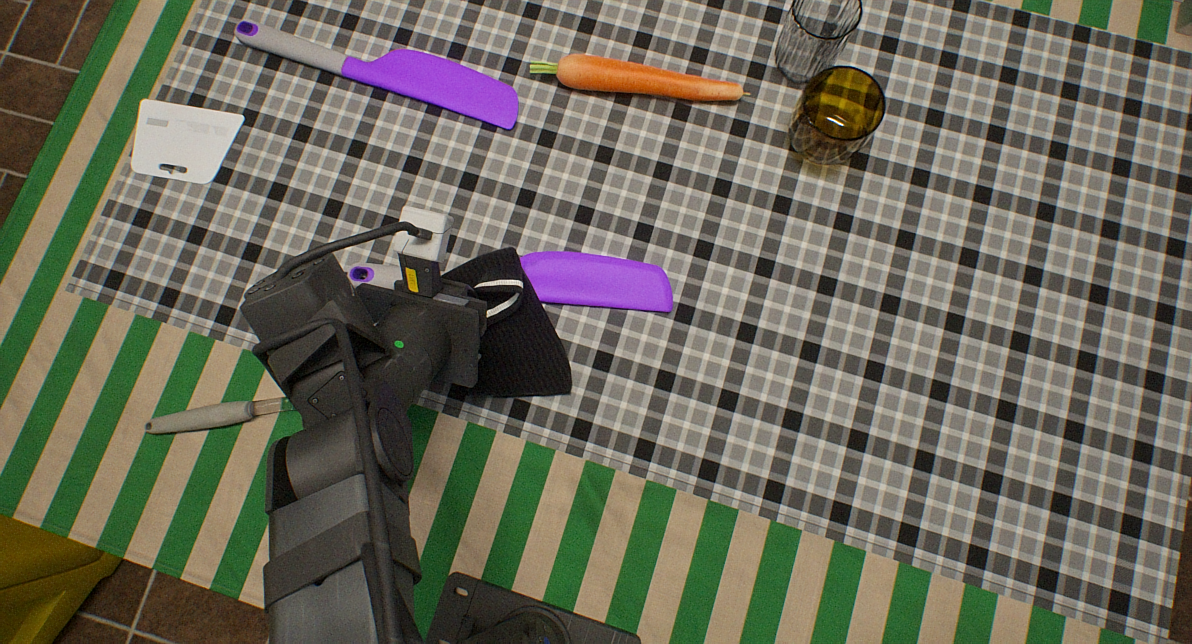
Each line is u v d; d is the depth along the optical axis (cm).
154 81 76.2
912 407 66.6
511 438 67.3
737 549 64.6
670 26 75.5
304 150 73.9
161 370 69.7
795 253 70.0
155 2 78.2
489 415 67.7
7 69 158.9
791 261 69.8
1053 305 68.1
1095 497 64.4
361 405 35.5
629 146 72.8
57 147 75.0
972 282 68.8
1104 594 62.7
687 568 64.4
